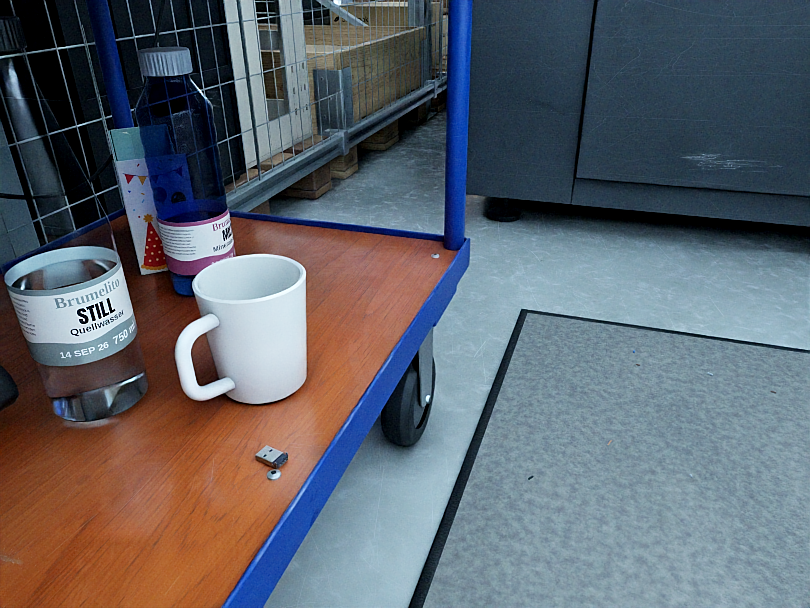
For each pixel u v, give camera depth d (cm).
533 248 135.6
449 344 101.9
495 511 69.9
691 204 127.7
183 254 62.7
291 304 46.0
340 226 81.6
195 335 43.5
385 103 203.1
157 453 44.5
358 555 65.8
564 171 133.1
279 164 145.8
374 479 75.5
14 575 35.7
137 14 100.3
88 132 94.0
